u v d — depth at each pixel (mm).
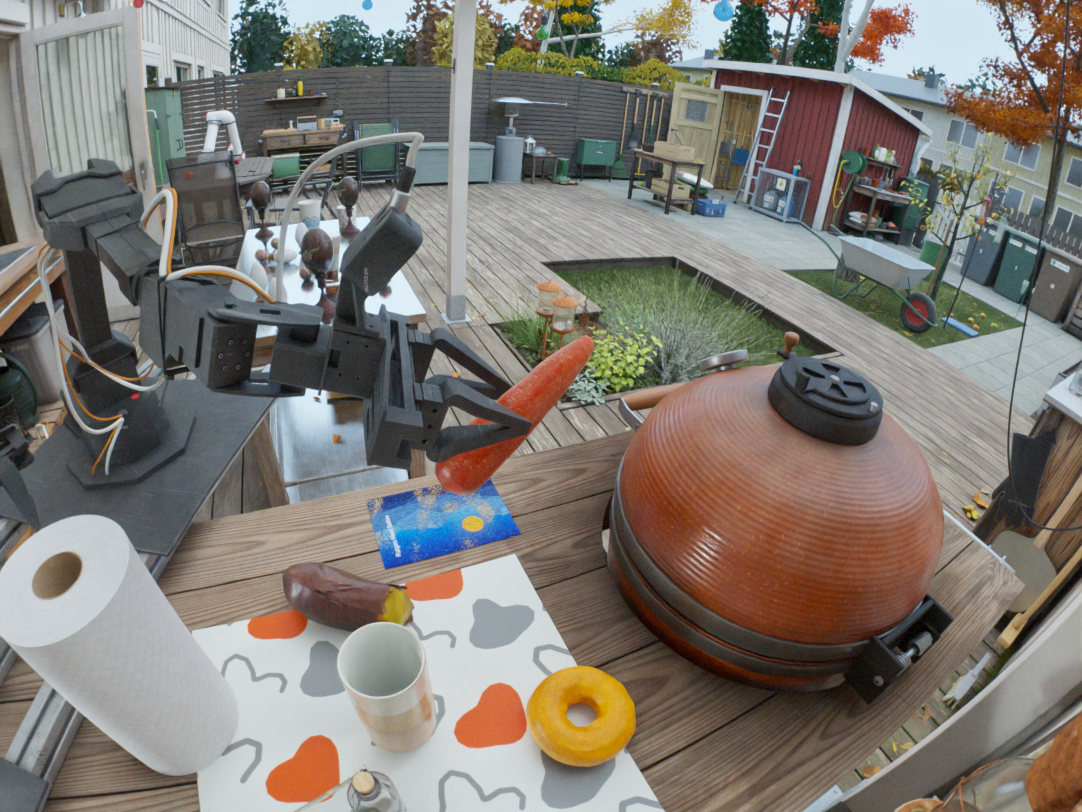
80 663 243
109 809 298
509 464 782
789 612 446
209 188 2940
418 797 381
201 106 5574
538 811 382
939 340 4138
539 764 420
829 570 433
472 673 494
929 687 483
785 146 7615
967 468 2411
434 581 588
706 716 469
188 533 593
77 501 542
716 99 8438
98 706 265
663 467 547
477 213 5845
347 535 633
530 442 2314
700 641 510
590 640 542
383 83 6536
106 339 547
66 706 339
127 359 599
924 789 736
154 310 299
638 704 479
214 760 368
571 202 6808
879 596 433
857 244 4624
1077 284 5365
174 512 561
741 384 598
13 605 236
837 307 4357
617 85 7996
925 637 474
